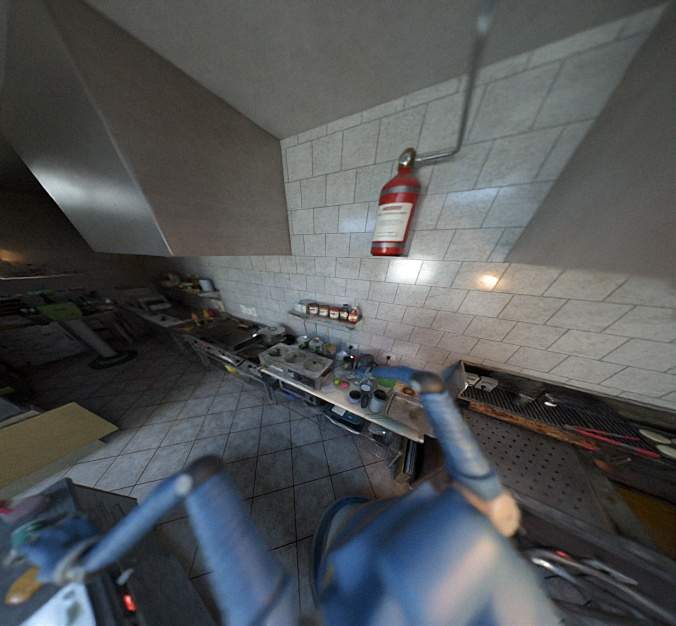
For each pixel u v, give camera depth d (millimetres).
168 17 509
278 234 1295
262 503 1244
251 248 1150
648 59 451
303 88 723
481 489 460
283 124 930
